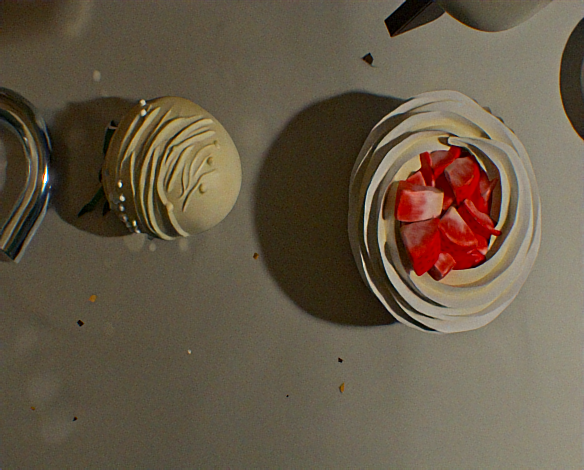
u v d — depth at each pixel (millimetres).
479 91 563
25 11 562
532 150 563
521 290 561
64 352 559
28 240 551
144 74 562
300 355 560
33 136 548
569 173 563
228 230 561
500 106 563
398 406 560
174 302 560
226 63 562
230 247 560
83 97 561
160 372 559
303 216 561
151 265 560
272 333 560
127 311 559
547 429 560
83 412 558
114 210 542
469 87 563
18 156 560
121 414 558
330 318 560
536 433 560
